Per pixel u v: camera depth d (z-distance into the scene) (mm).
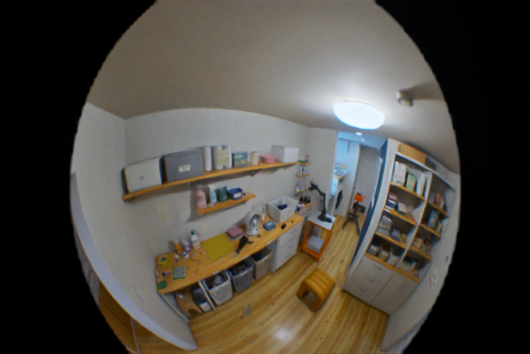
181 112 927
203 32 163
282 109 1233
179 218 1192
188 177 950
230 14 121
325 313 1242
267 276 1963
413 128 349
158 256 1027
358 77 308
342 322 1014
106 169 278
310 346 819
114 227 325
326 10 77
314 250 2297
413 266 565
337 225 3338
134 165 569
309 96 732
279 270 2087
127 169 524
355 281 1324
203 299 1383
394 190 1066
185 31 126
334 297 1458
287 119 1835
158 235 1022
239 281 1534
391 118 486
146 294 445
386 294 823
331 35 160
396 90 206
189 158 915
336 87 486
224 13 112
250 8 109
